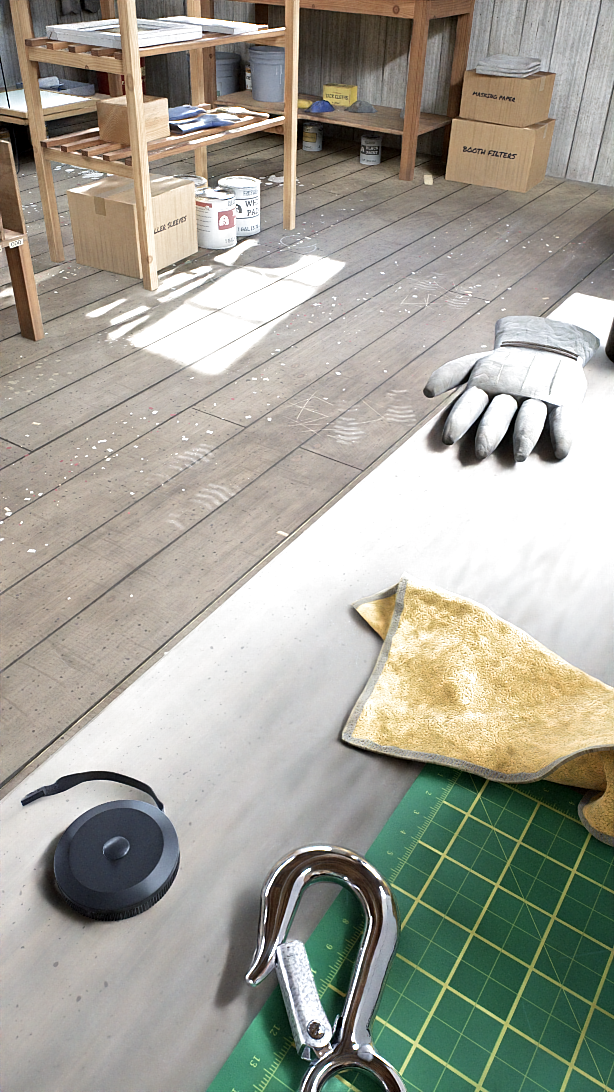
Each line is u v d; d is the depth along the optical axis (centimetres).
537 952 33.9
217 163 435.4
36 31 481.2
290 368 247.6
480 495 60.6
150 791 39.3
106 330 265.1
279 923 32.8
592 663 47.4
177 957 33.6
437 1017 31.8
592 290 305.5
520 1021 31.7
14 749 134.9
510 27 409.5
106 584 167.7
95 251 304.5
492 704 43.6
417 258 327.6
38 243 328.9
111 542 178.6
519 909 35.3
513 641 45.9
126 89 255.7
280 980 31.7
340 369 247.8
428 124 422.6
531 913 35.2
